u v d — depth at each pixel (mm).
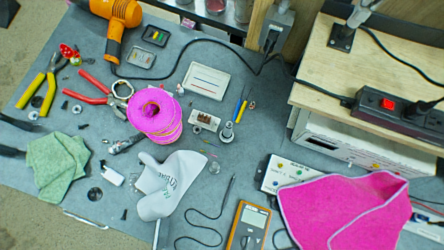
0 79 1819
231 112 846
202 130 827
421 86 565
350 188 735
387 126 522
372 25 589
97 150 802
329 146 734
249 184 787
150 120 610
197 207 766
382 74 570
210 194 776
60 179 756
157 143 796
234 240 711
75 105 829
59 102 839
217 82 870
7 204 1608
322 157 815
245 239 708
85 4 876
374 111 507
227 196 766
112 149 778
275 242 747
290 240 749
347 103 548
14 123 740
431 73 573
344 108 547
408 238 760
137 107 614
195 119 818
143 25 922
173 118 627
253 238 713
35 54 1877
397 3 586
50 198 751
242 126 835
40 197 749
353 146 689
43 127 816
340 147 718
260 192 782
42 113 811
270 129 834
